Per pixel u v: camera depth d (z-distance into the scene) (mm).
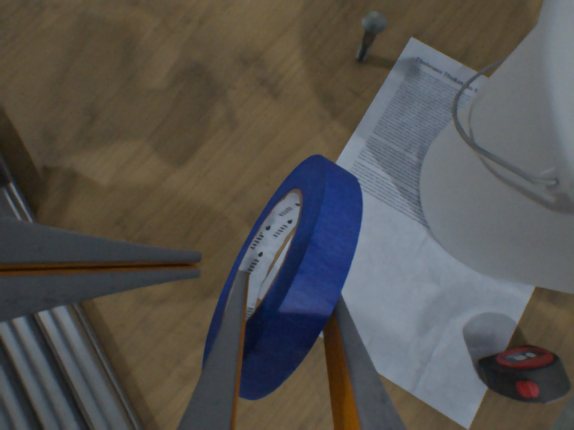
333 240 123
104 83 469
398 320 427
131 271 123
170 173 451
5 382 381
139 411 406
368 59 481
